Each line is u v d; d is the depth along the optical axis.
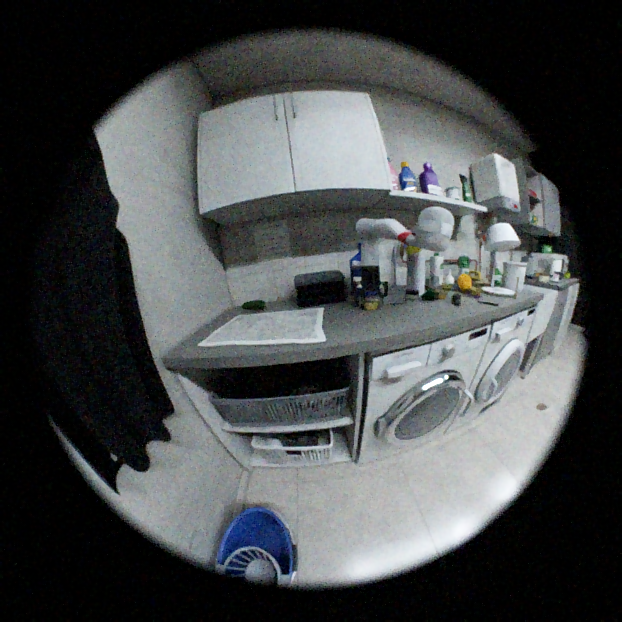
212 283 0.772
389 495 0.453
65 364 0.089
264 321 0.608
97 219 0.143
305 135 0.487
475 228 0.879
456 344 0.438
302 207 0.767
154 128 0.253
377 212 0.862
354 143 0.502
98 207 0.139
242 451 0.645
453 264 0.964
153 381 0.301
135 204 0.287
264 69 0.409
